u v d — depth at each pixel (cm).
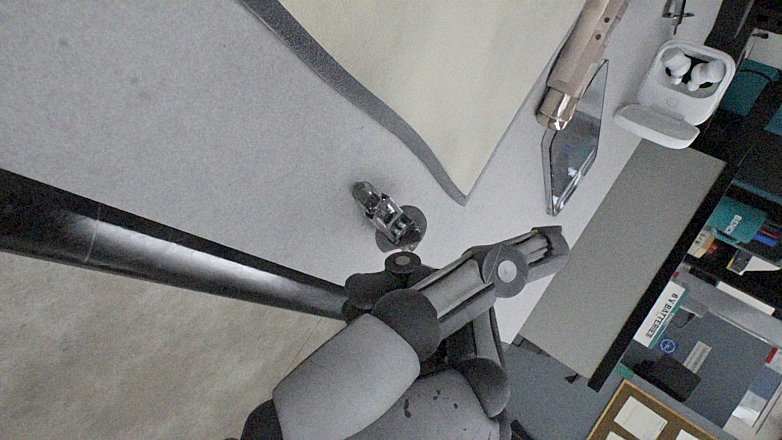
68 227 11.3
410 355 11.6
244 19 12.1
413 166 22.4
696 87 49.1
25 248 10.9
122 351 122.2
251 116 13.7
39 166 10.1
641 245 119.0
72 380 114.7
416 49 17.7
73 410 119.4
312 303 21.6
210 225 14.5
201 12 11.1
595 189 62.3
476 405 11.7
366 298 15.6
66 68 9.6
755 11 68.2
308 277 20.1
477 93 23.4
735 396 461.7
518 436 338.7
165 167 12.4
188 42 11.2
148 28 10.4
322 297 21.9
